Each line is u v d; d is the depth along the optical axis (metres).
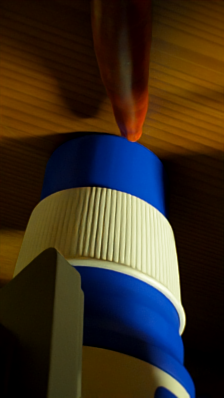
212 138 0.369
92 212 0.346
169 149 0.377
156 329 0.329
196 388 0.406
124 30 0.296
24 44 0.338
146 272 0.339
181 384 0.326
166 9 0.317
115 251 0.337
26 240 0.358
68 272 0.126
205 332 0.497
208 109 0.355
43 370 0.110
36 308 0.121
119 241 0.340
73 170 0.364
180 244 0.432
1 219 0.431
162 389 0.315
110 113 0.363
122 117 0.340
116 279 0.331
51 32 0.332
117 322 0.320
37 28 0.331
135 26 0.296
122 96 0.327
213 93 0.348
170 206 0.408
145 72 0.321
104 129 0.371
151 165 0.372
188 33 0.325
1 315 0.128
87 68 0.344
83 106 0.362
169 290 0.343
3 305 0.129
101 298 0.324
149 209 0.357
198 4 0.314
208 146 0.373
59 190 0.363
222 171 0.385
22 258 0.353
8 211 0.425
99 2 0.289
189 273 0.451
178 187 0.397
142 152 0.372
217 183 0.392
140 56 0.309
